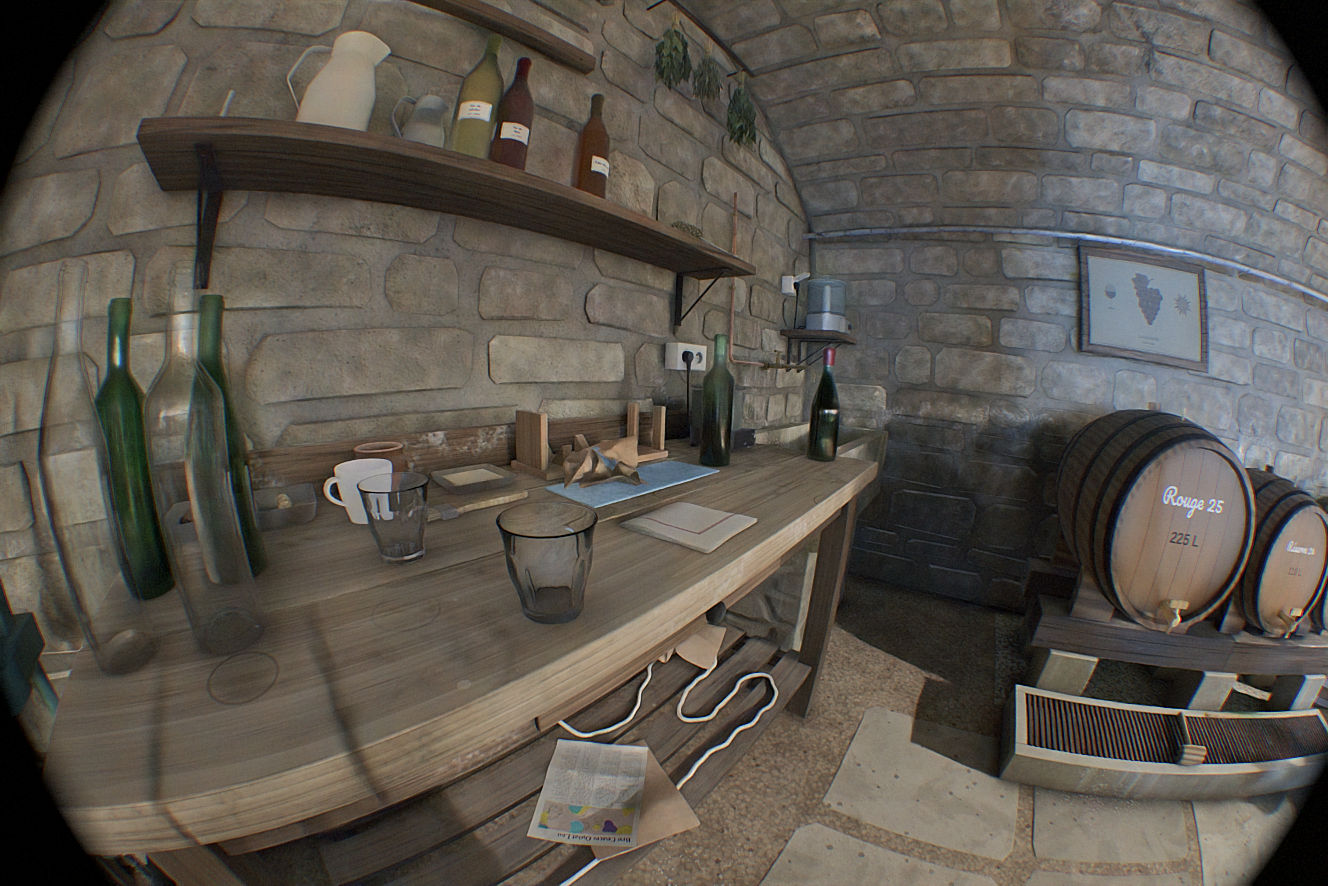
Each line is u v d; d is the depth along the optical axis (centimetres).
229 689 14.5
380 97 50.8
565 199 68.2
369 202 56.7
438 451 73.5
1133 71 48.3
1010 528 162.5
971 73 95.9
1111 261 113.0
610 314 109.8
